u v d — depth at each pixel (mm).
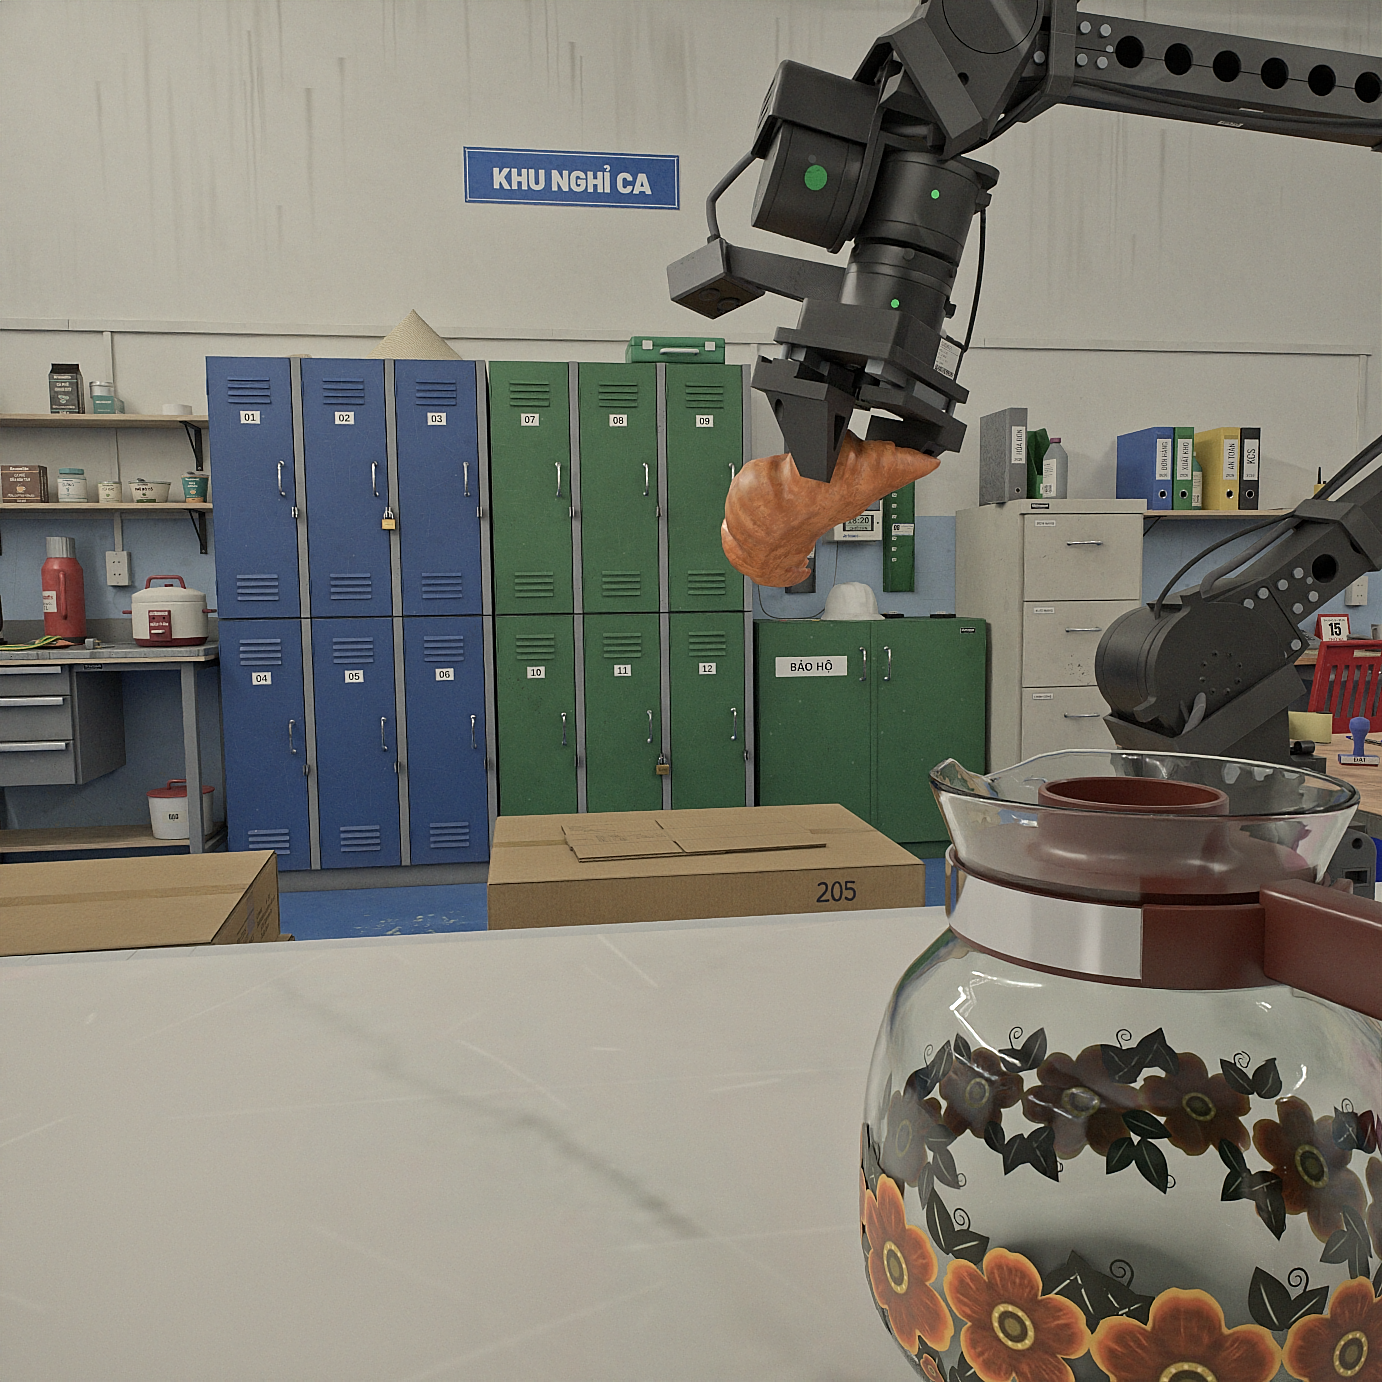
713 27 4362
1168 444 4452
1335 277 4809
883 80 573
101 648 3831
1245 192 4721
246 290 4202
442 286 4299
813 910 1920
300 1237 374
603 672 4053
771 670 4191
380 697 3950
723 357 4038
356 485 3880
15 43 4025
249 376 3802
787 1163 418
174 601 3887
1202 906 253
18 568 4170
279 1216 386
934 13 560
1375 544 638
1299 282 4788
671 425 4015
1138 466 4562
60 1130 450
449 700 3984
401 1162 422
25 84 4041
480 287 4319
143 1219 386
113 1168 420
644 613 4077
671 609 4069
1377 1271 247
